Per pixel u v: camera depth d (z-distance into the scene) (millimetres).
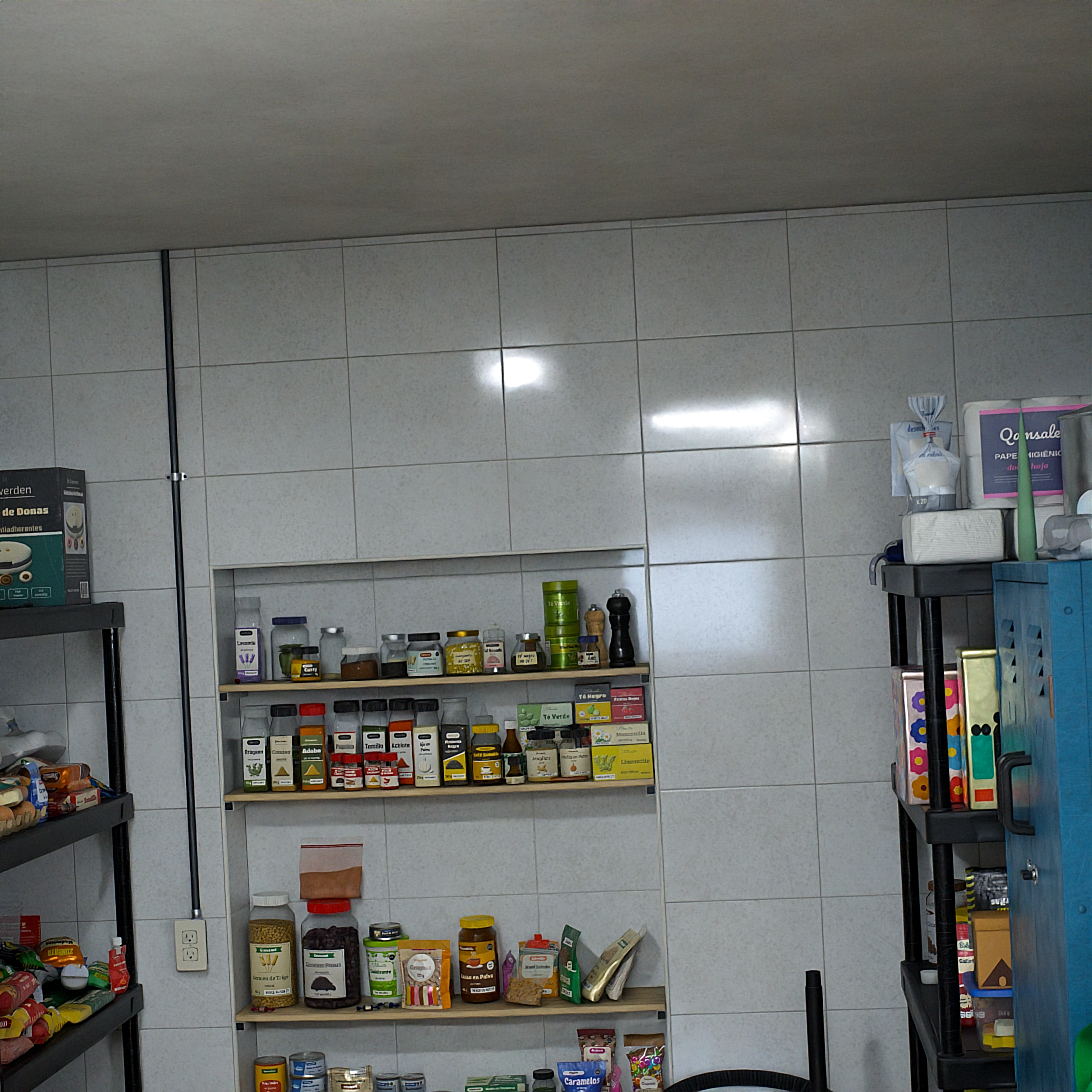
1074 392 4575
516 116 3551
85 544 4649
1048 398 3719
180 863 4763
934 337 4605
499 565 4887
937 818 3662
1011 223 4590
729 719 4645
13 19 2791
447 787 4714
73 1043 4244
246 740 4776
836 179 4287
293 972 4835
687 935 4651
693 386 4655
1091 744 2952
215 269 4761
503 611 4885
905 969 4471
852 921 4616
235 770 4873
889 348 4614
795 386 4635
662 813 4658
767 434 4639
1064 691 2954
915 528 3682
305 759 4764
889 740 4610
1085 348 4573
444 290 4710
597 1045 4824
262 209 4309
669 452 4660
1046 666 3031
